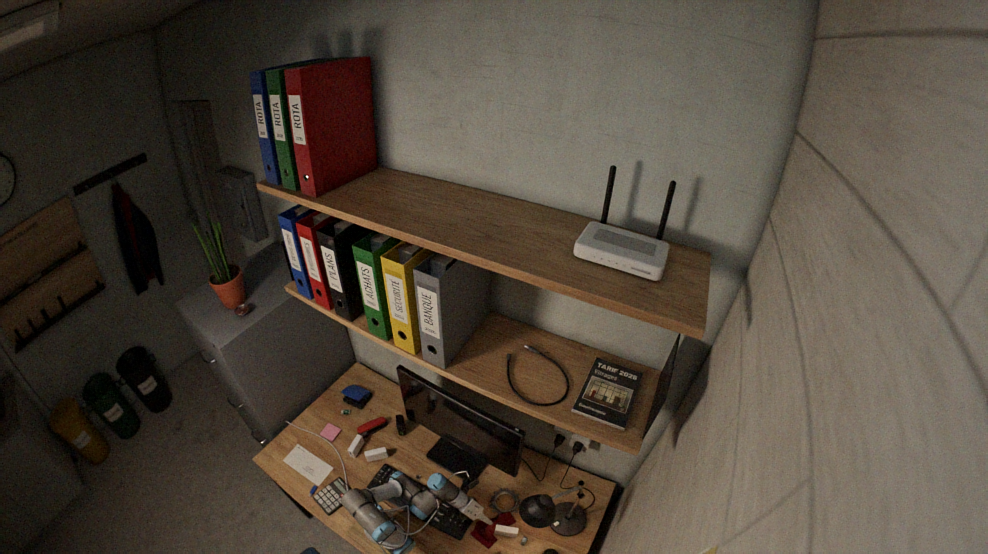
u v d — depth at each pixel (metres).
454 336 1.074
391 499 1.333
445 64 0.952
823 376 0.313
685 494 0.626
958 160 0.145
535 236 0.880
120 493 1.514
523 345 1.169
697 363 1.012
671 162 0.808
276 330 1.449
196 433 2.102
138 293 2.106
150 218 2.119
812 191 0.488
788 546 0.226
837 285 0.342
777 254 0.612
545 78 0.853
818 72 0.500
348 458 1.479
